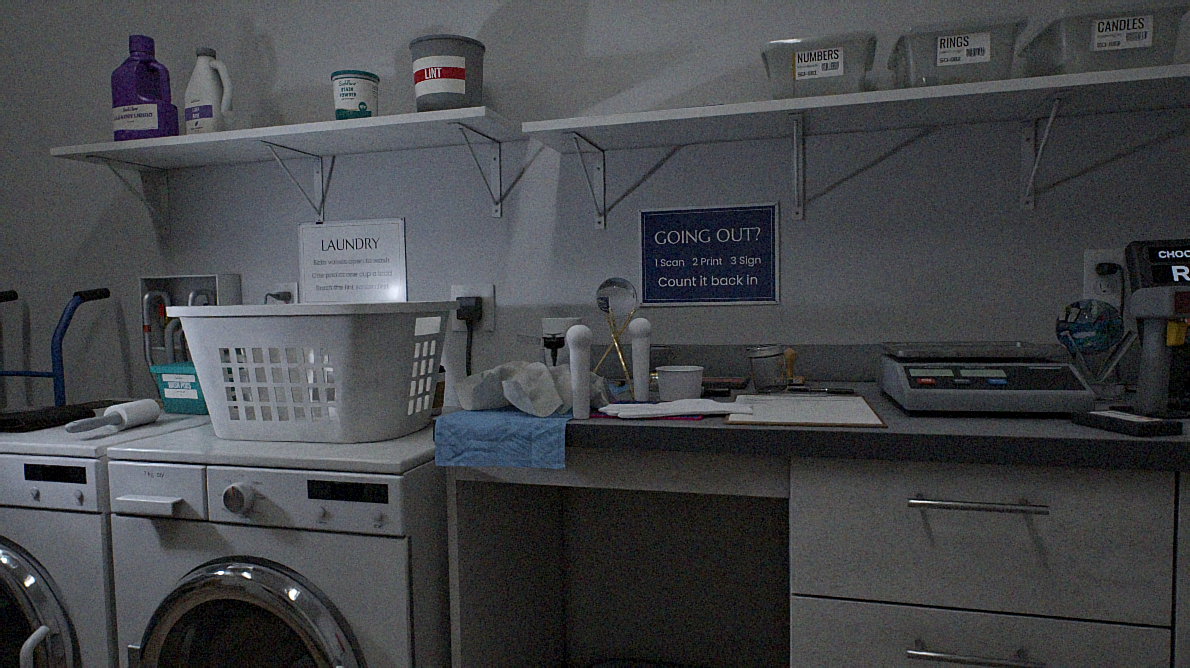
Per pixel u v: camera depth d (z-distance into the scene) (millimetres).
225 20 2023
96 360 2217
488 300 1854
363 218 1943
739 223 1676
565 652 1838
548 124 1519
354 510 1218
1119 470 977
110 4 2126
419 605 1243
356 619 1234
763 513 1688
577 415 1186
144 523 1345
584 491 1803
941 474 1037
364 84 1731
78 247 2211
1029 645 1019
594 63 1750
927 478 1042
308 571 1254
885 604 1069
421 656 1249
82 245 2206
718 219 1688
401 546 1202
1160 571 971
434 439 1226
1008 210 1530
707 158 1691
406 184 1903
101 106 2156
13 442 1424
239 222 2049
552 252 1806
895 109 1403
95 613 1390
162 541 1336
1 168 2275
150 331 2034
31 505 1413
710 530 1724
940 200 1564
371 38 1906
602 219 1763
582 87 1761
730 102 1670
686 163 1705
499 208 1833
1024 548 1014
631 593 1785
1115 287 1482
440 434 1211
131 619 1367
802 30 1619
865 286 1615
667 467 1164
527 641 1588
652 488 1172
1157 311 1087
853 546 1075
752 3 1645
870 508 1065
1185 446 937
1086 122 1483
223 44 2029
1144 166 1461
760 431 1080
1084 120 1484
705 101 1685
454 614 1282
